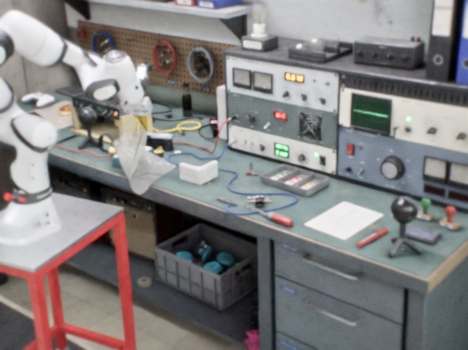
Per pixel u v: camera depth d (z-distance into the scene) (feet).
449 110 6.846
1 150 11.534
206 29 10.003
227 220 7.334
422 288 6.021
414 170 7.297
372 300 6.620
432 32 6.797
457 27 6.724
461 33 6.831
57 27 11.854
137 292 9.960
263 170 8.313
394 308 6.484
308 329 7.291
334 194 7.620
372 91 7.322
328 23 8.671
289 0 8.937
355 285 6.696
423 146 7.144
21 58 11.450
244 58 8.290
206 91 10.297
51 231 7.555
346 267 6.697
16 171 7.359
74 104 9.623
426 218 6.960
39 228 7.518
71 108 9.686
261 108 8.373
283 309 7.439
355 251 6.456
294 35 9.053
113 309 10.768
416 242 6.583
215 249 10.583
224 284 9.349
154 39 10.663
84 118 9.010
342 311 6.907
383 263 6.254
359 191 7.672
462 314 7.657
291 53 7.950
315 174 7.937
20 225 7.334
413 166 7.290
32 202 7.437
